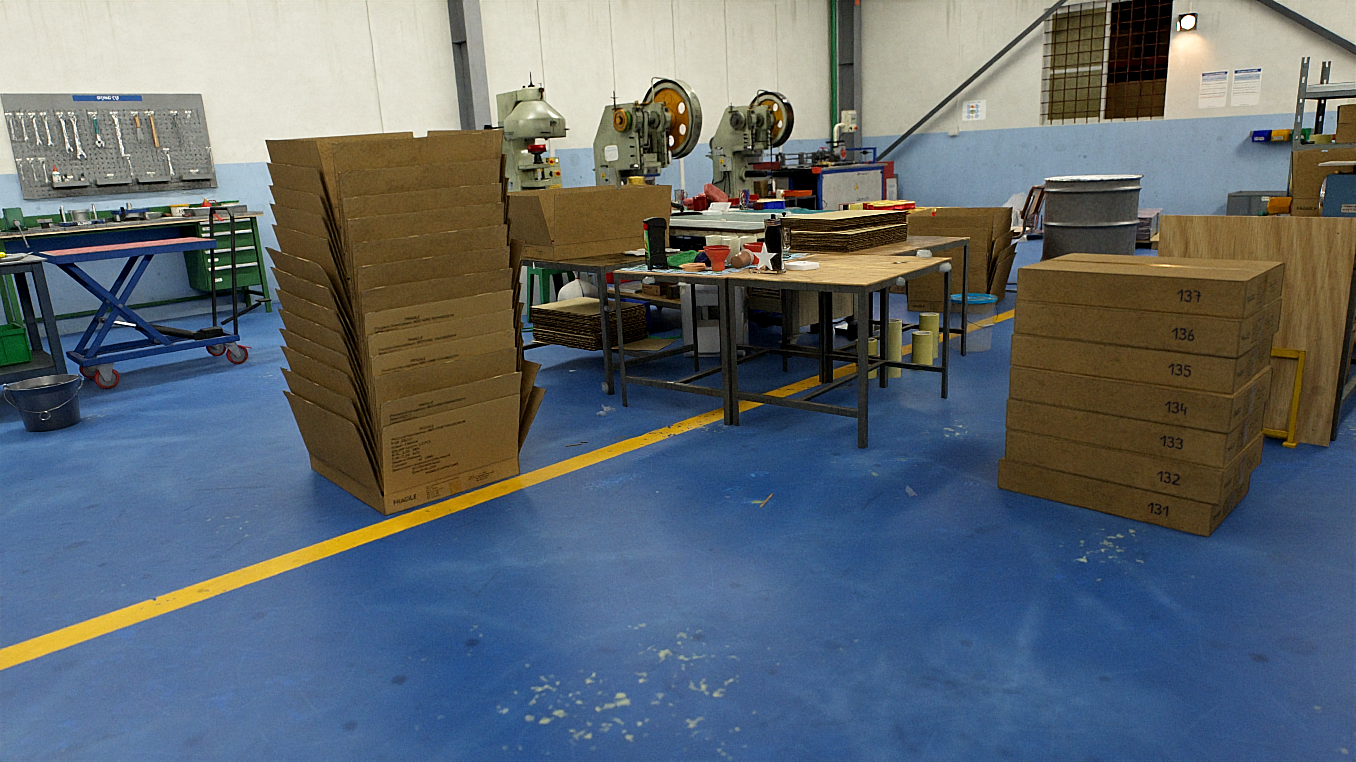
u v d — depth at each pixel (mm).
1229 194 10071
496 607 2347
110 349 5457
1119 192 5853
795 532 2713
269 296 7701
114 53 7090
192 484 3421
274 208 3222
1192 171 10751
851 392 4229
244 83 7812
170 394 4905
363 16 8463
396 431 2916
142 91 7270
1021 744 1705
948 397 4062
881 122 13683
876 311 6264
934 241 4557
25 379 4669
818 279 3436
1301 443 3234
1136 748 1674
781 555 2564
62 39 6832
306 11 8087
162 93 7356
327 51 8276
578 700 1923
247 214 7423
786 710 1851
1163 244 3366
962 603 2242
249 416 4362
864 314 3293
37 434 4238
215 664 2135
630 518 2884
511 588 2449
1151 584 2283
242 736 1852
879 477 3127
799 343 5358
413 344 2914
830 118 13792
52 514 3177
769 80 12668
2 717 1955
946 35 12621
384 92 8725
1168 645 2006
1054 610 2184
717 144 10418
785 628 2170
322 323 2969
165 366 5667
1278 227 3080
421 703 1939
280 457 3697
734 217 5576
